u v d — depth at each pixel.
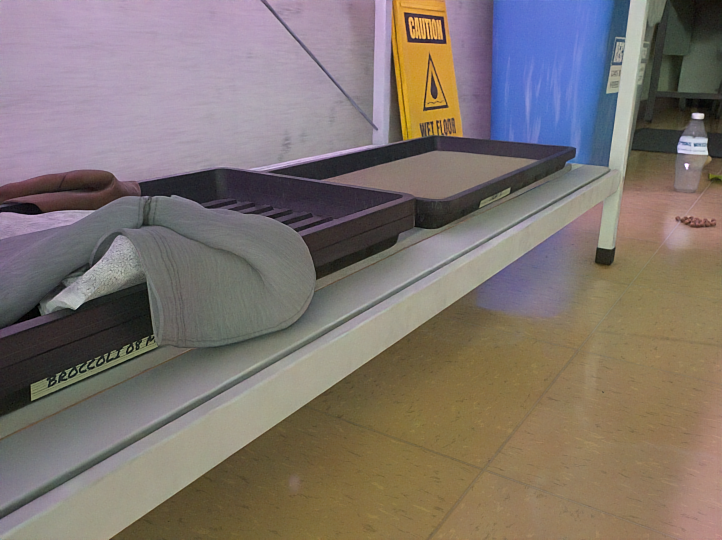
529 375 0.776
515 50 1.618
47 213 0.566
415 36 1.446
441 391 0.735
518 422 0.677
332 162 0.968
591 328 0.912
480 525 0.529
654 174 2.100
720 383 0.766
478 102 1.944
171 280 0.384
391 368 0.786
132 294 0.381
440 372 0.779
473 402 0.714
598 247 1.188
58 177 0.611
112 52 0.895
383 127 1.362
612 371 0.790
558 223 0.865
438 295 0.582
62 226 0.480
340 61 1.334
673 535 0.522
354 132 1.423
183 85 1.007
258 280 0.450
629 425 0.675
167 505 0.544
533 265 1.178
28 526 0.274
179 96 1.005
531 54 1.599
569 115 1.590
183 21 0.985
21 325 0.336
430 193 0.856
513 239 0.725
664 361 0.818
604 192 1.058
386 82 1.340
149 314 0.394
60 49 0.832
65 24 0.832
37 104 0.820
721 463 0.615
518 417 0.686
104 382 0.400
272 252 0.444
